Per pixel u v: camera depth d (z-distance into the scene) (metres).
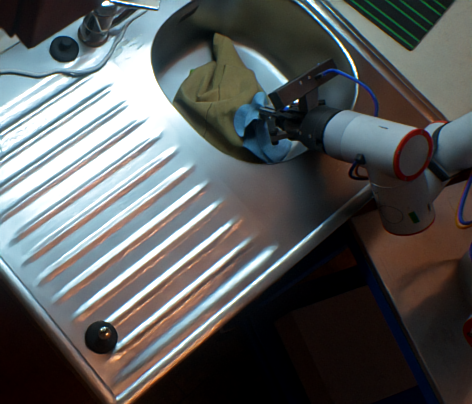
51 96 1.368
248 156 1.530
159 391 2.075
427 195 1.273
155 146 1.362
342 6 1.515
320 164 1.388
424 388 1.387
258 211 1.339
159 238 1.301
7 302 1.285
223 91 1.545
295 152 1.550
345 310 1.875
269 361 1.914
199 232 1.315
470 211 1.487
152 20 1.448
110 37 1.423
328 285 2.004
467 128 1.225
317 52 1.538
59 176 1.313
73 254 1.267
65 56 1.385
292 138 1.375
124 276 1.266
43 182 1.307
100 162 1.336
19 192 1.295
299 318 1.852
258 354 1.929
